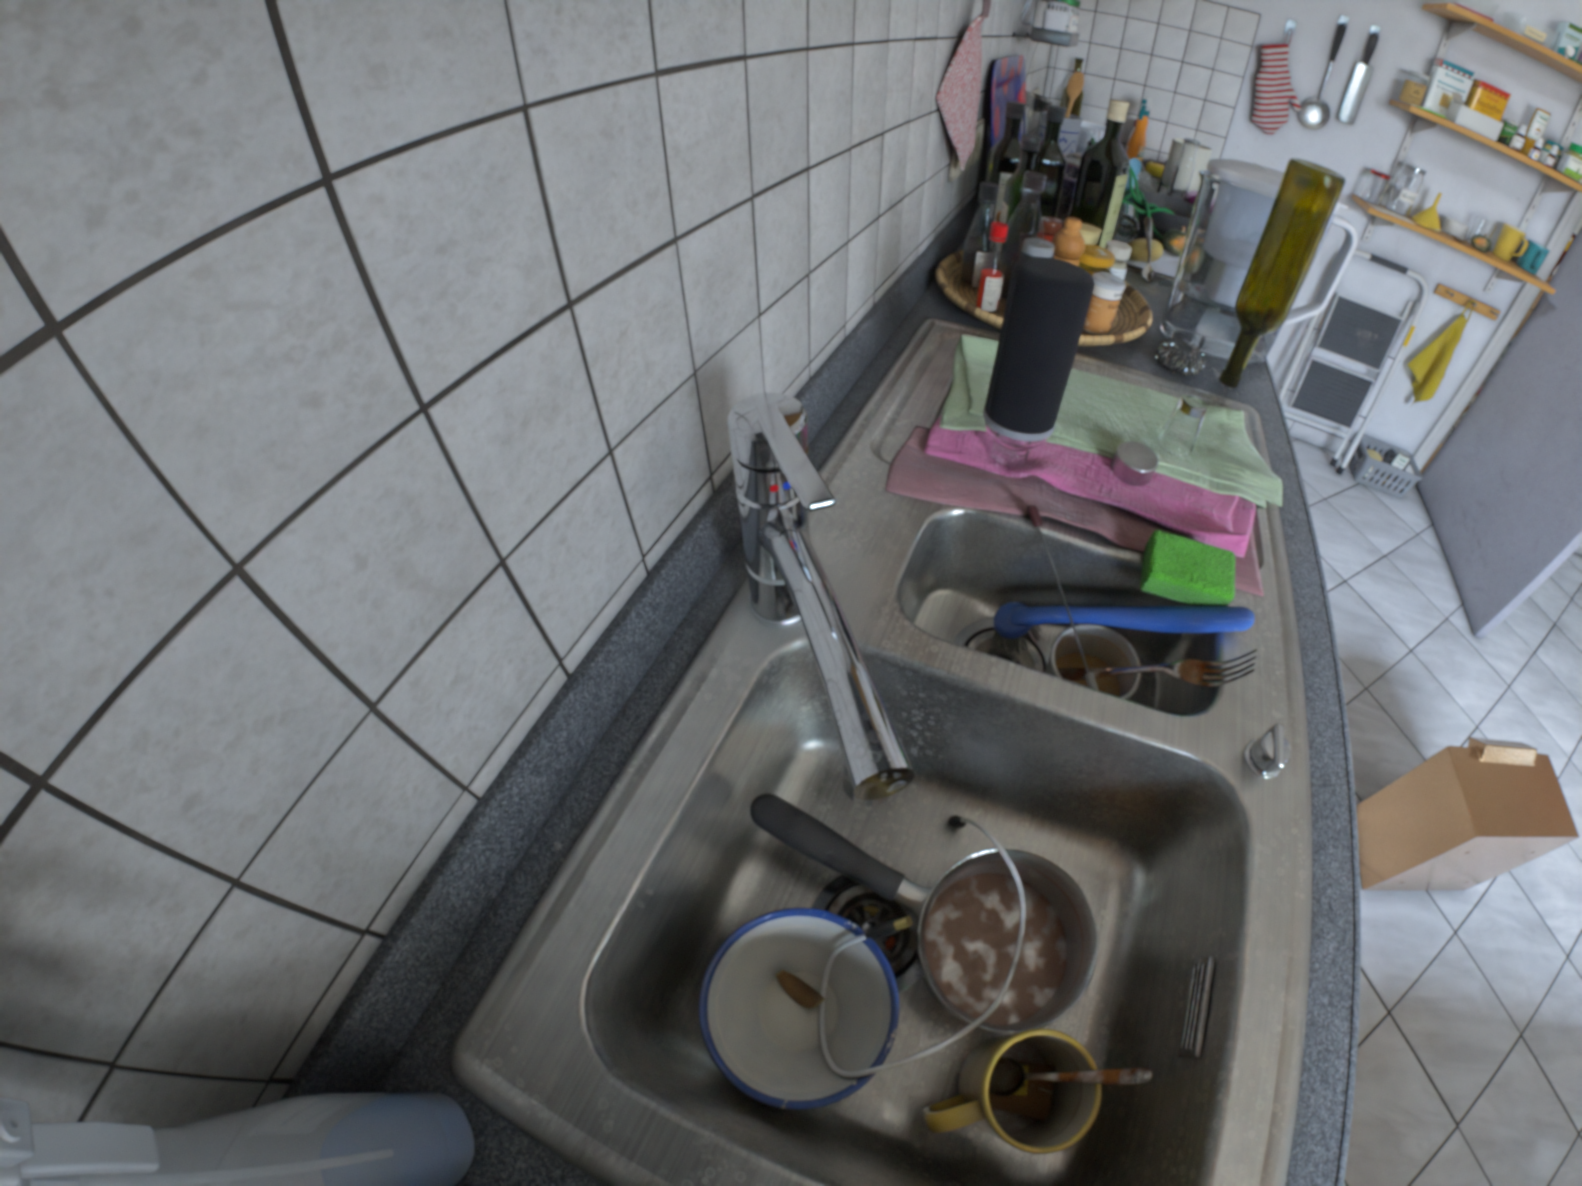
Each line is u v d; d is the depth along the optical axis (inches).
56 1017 4.10
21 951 3.80
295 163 5.75
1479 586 60.11
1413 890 40.28
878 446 25.61
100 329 4.27
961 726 19.37
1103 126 66.10
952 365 30.21
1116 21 58.64
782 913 16.72
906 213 30.97
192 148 4.48
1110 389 28.93
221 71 4.36
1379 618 61.56
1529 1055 28.38
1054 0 42.73
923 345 31.13
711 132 13.80
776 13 14.04
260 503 6.92
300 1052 8.63
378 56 6.07
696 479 19.40
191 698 6.36
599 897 13.41
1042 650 23.92
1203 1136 9.81
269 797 7.84
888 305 31.50
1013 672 18.05
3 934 3.60
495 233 9.35
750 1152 9.88
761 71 14.60
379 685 9.83
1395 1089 29.79
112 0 2.89
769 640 18.71
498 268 9.71
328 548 8.22
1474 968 34.66
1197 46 56.75
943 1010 16.82
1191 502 23.37
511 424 11.35
